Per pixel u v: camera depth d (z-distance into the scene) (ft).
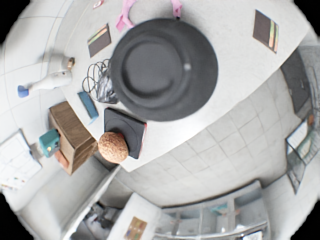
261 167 3.767
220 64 0.622
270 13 0.244
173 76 0.296
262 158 3.592
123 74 0.326
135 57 0.301
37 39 0.393
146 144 1.072
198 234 3.500
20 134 0.779
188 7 0.495
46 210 1.988
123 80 0.325
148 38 0.248
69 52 0.908
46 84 0.715
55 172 3.908
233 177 4.470
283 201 2.072
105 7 0.595
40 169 2.014
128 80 0.339
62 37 0.702
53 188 3.405
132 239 4.366
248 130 3.415
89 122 1.022
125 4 0.523
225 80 0.655
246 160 3.899
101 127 1.183
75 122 1.820
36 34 0.328
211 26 0.523
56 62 0.922
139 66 0.310
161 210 7.384
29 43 0.314
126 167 1.357
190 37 0.243
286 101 2.370
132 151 1.093
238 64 0.578
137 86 0.339
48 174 3.032
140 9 0.574
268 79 2.461
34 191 1.865
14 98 0.463
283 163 3.198
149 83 0.324
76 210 3.663
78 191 4.680
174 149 4.699
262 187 4.208
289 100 2.282
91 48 0.802
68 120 1.705
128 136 1.021
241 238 1.863
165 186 6.104
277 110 2.679
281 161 3.223
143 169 5.917
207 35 0.563
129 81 0.339
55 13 0.344
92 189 5.502
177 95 0.316
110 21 0.663
